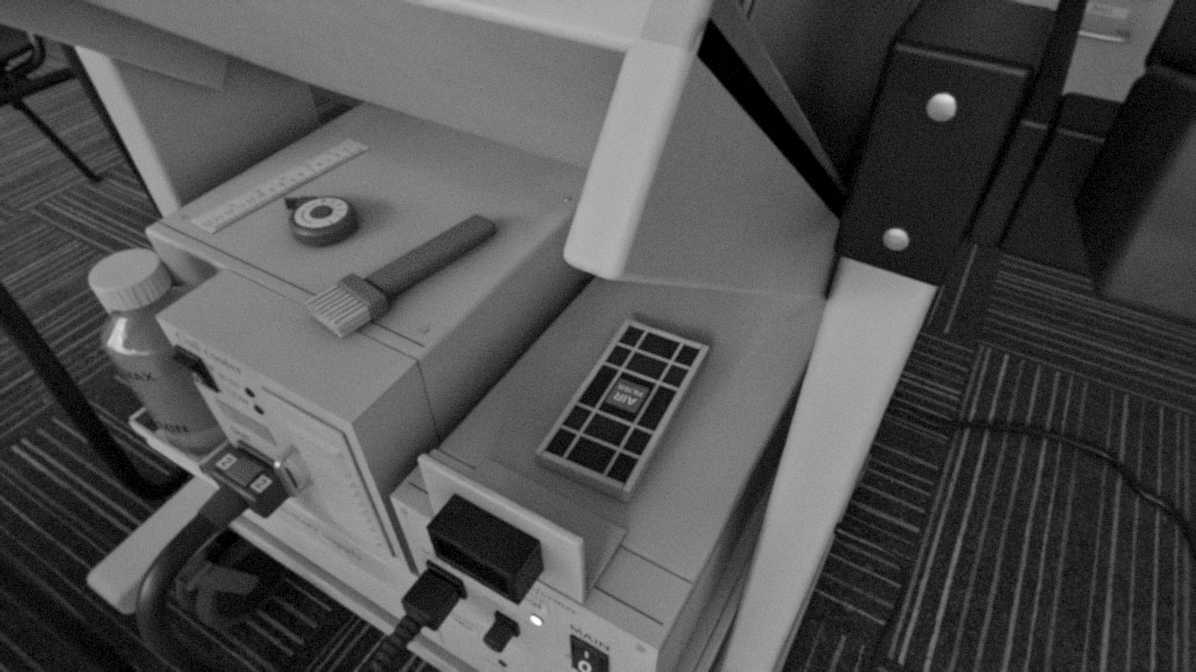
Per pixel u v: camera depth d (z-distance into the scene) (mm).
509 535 391
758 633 543
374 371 456
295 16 183
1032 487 1018
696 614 500
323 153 646
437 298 506
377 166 632
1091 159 186
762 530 459
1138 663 844
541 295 582
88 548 953
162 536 739
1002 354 1207
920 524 977
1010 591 907
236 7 208
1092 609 890
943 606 894
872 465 1046
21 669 841
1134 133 149
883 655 851
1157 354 1206
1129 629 872
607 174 101
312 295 509
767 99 135
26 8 458
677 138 102
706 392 533
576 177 617
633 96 99
